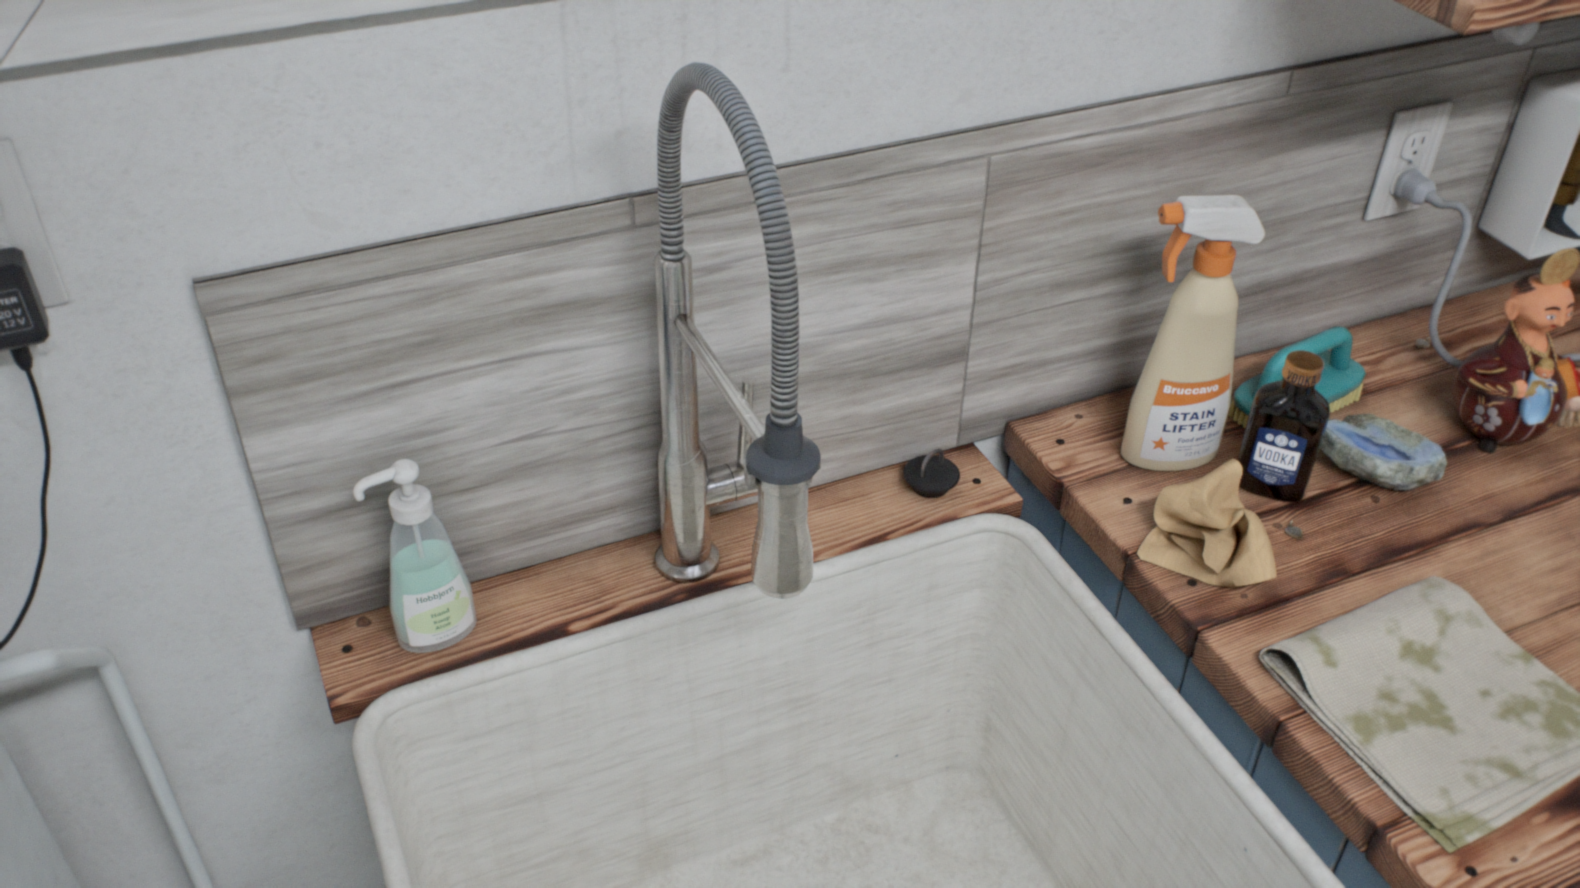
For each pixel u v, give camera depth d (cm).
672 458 110.4
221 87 85.9
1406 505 123.8
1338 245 138.2
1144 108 117.0
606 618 114.0
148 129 85.5
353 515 107.6
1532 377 124.3
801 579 93.3
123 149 85.6
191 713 113.7
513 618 113.8
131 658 108.1
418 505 102.9
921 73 106.9
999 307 123.6
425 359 102.1
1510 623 112.4
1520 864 94.4
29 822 94.3
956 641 131.7
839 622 123.2
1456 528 121.5
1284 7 118.3
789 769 132.0
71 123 83.4
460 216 97.8
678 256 99.8
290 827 126.2
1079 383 134.1
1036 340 128.1
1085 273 125.6
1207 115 120.5
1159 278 130.1
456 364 103.5
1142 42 114.1
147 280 91.1
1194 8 114.3
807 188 107.4
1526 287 123.2
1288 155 127.7
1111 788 118.6
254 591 109.2
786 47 100.7
